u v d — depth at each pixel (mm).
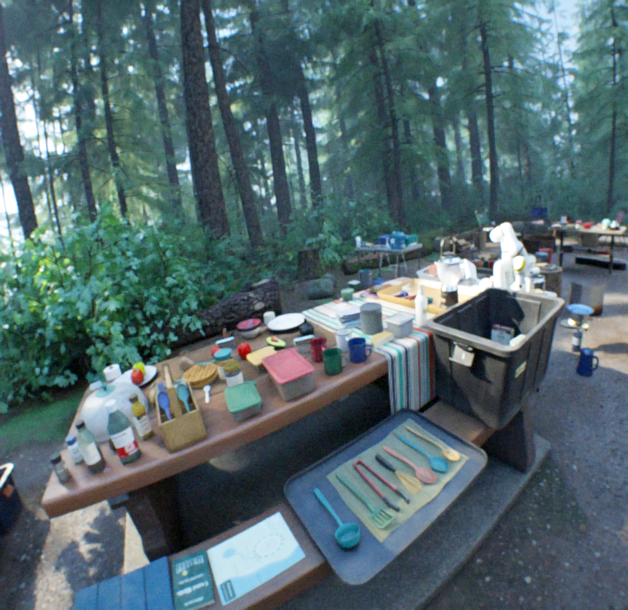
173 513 1469
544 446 1528
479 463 1013
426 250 7838
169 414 988
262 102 12684
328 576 1192
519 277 1711
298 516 972
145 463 896
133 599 705
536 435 1629
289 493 1089
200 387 1344
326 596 1104
